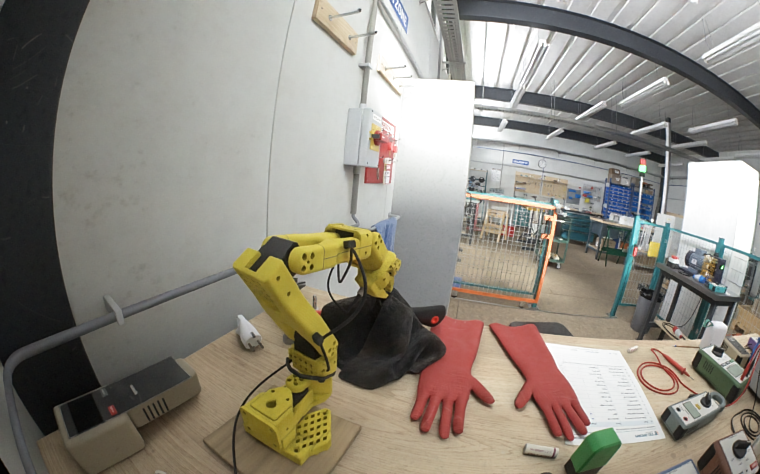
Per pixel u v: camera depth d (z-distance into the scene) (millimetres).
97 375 222
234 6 391
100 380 226
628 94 3633
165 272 385
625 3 1512
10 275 93
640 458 156
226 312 544
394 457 251
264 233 654
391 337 443
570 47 2998
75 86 165
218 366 357
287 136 678
